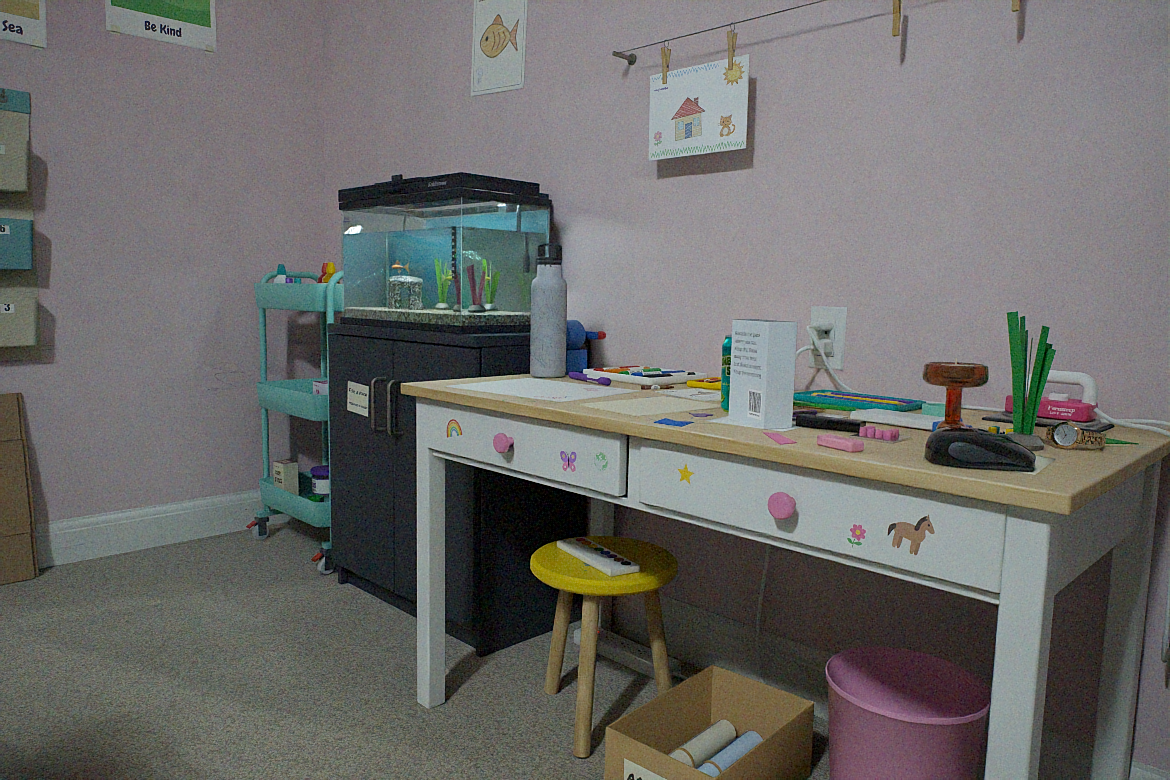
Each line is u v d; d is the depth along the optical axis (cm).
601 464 118.5
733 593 169.9
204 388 256.0
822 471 93.7
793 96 152.5
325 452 269.6
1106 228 118.8
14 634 185.1
